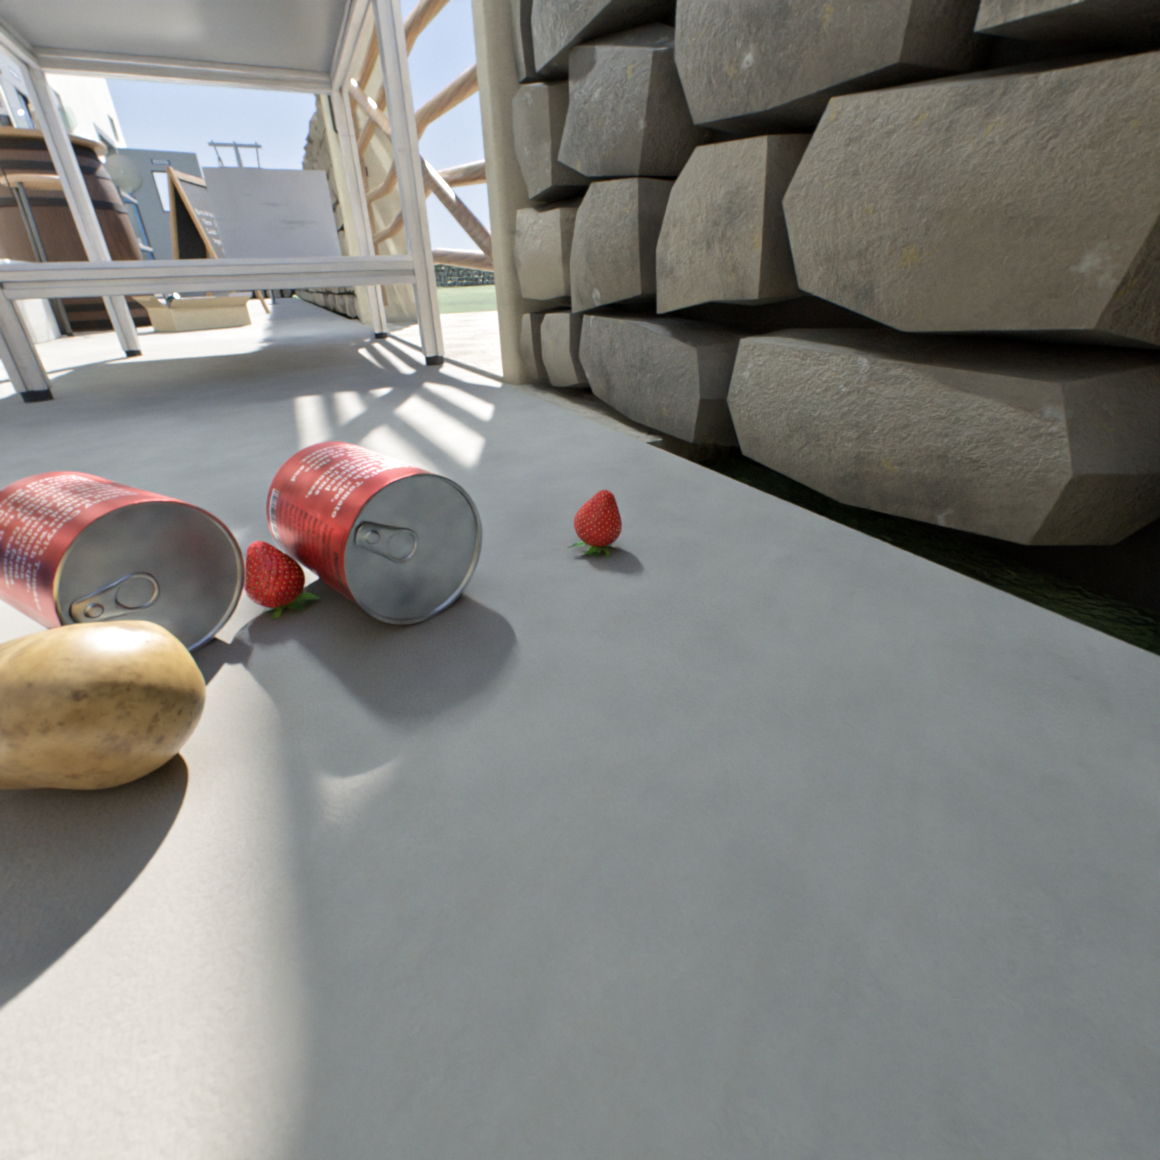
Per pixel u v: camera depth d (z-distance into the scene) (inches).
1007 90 12.58
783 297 22.16
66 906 7.40
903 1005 6.08
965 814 8.15
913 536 20.23
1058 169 11.82
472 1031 6.01
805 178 17.27
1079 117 11.36
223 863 7.88
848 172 16.00
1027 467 13.55
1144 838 7.72
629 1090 5.53
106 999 6.41
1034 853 7.58
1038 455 13.37
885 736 9.56
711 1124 5.29
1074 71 11.52
